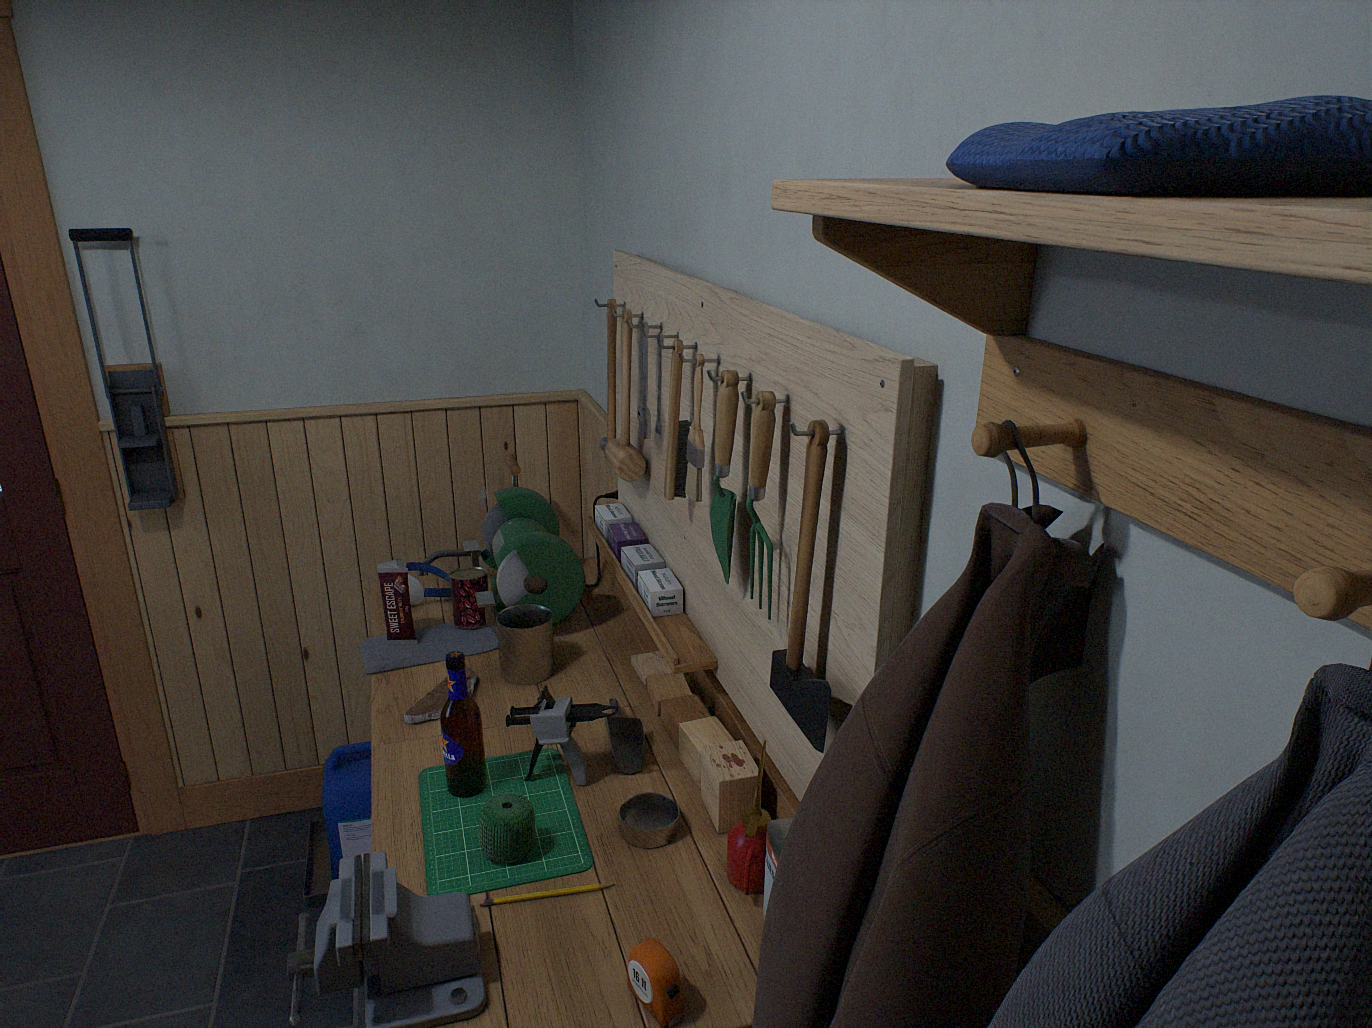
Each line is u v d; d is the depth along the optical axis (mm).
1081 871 800
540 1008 1088
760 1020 919
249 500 2499
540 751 1552
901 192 546
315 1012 2171
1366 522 512
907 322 978
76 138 2140
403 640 1887
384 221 2373
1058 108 735
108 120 2145
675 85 1626
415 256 2421
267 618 2619
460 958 1099
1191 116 387
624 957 1160
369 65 2251
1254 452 574
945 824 752
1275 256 323
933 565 977
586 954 1161
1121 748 739
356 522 2598
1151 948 562
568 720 1415
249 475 2478
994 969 785
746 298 1296
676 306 1587
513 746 1570
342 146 2292
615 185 2098
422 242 2415
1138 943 565
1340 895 482
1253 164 375
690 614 1693
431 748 1565
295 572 2597
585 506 2771
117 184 2191
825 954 851
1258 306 585
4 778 2585
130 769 2667
